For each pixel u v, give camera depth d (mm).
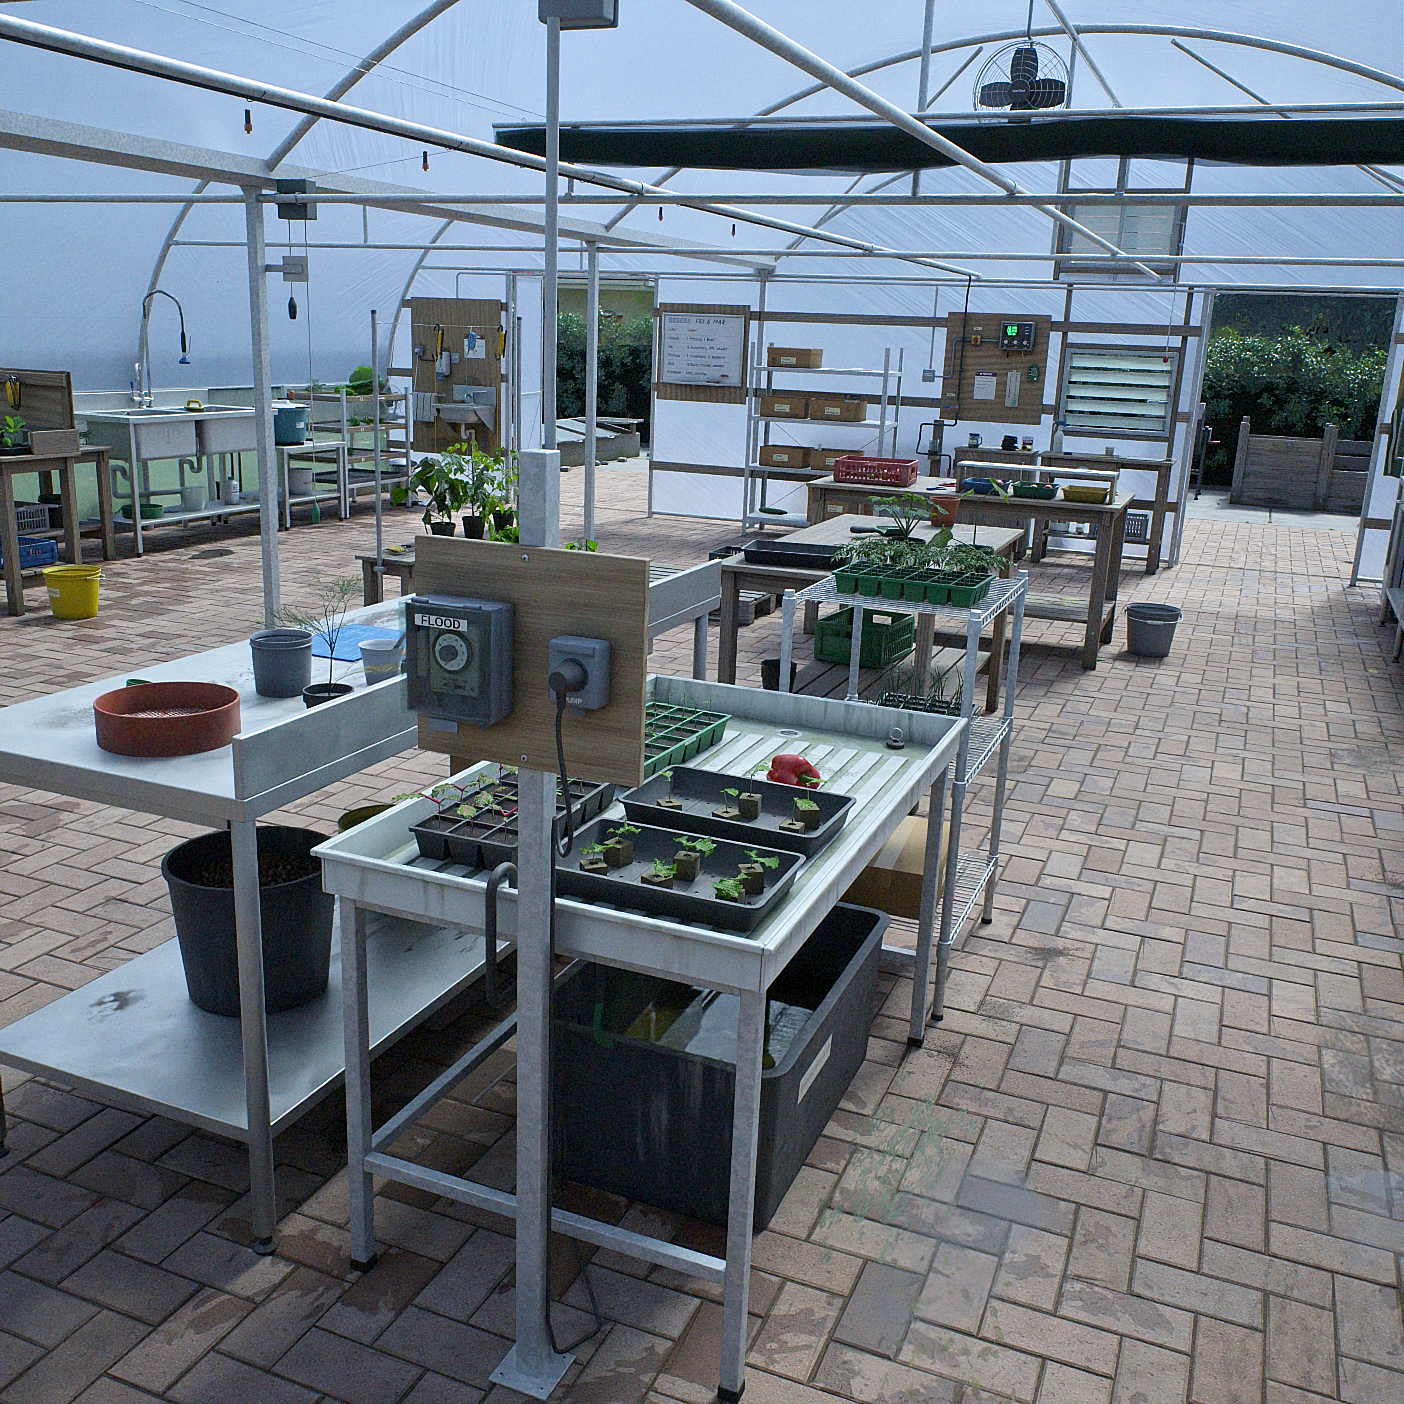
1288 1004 3384
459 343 11869
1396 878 4229
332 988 2774
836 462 7145
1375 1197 2624
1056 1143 2757
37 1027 2580
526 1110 1964
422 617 1724
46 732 2369
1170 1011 3326
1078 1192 2603
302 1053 2526
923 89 4307
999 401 10194
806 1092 2556
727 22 2077
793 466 10517
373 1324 2189
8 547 6930
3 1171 2538
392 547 6656
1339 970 3582
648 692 3174
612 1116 2485
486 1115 2776
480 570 1762
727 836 2330
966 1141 2755
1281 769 5289
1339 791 5052
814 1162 2662
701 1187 2449
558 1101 2527
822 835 2317
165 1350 2115
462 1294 2264
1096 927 3794
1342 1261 2433
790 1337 2197
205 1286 2263
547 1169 1998
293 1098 2380
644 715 1729
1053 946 3660
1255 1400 2102
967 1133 2779
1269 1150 2762
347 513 10806
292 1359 2108
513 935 1984
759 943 1823
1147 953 3640
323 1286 2268
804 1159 2647
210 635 6774
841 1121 2806
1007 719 3621
